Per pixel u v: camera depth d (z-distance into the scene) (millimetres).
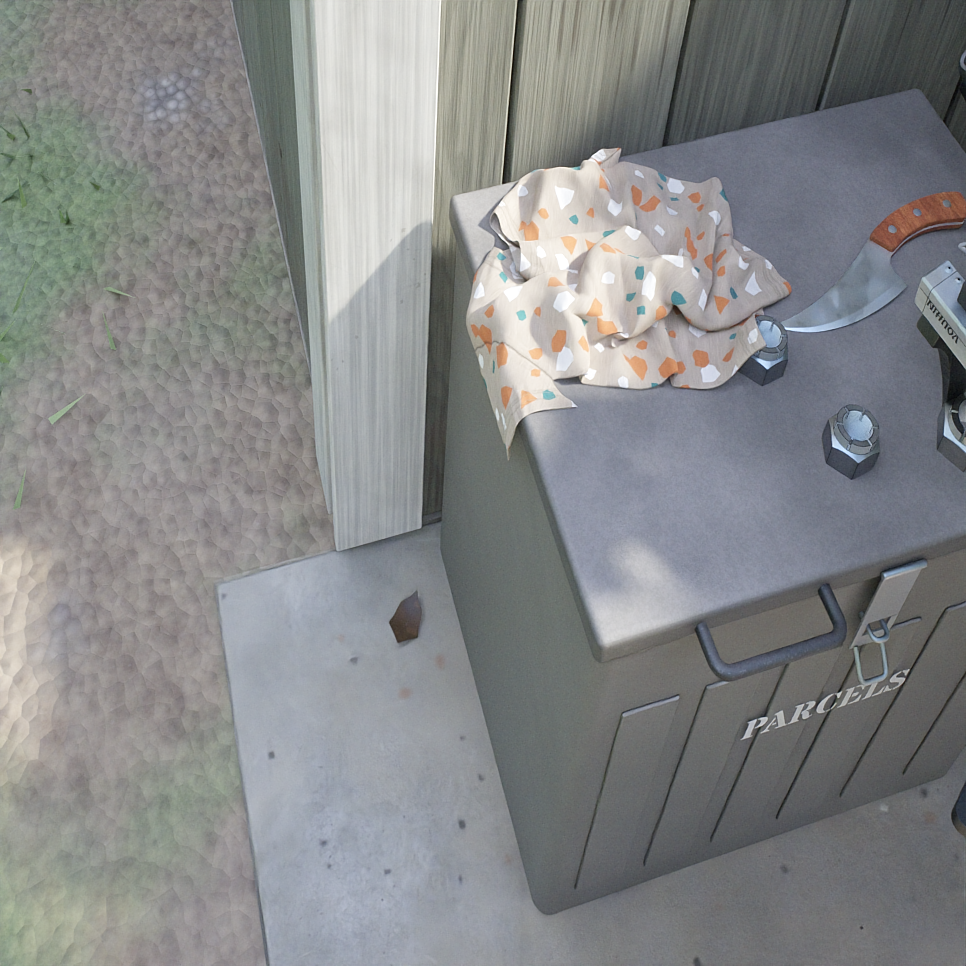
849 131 1267
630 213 1156
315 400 1558
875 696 1181
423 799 1415
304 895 1352
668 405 1061
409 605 1554
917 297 823
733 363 1063
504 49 1157
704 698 1065
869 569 977
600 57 1198
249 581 1580
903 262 1159
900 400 1064
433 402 1473
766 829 1360
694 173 1230
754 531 987
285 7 1407
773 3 1218
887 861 1374
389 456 1482
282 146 1696
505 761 1379
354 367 1358
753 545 979
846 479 1016
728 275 1109
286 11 1403
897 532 987
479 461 1284
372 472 1493
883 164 1238
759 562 970
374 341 1339
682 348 1089
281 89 1593
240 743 1455
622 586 958
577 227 1171
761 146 1254
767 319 1075
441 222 1281
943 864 1372
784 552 976
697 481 1015
